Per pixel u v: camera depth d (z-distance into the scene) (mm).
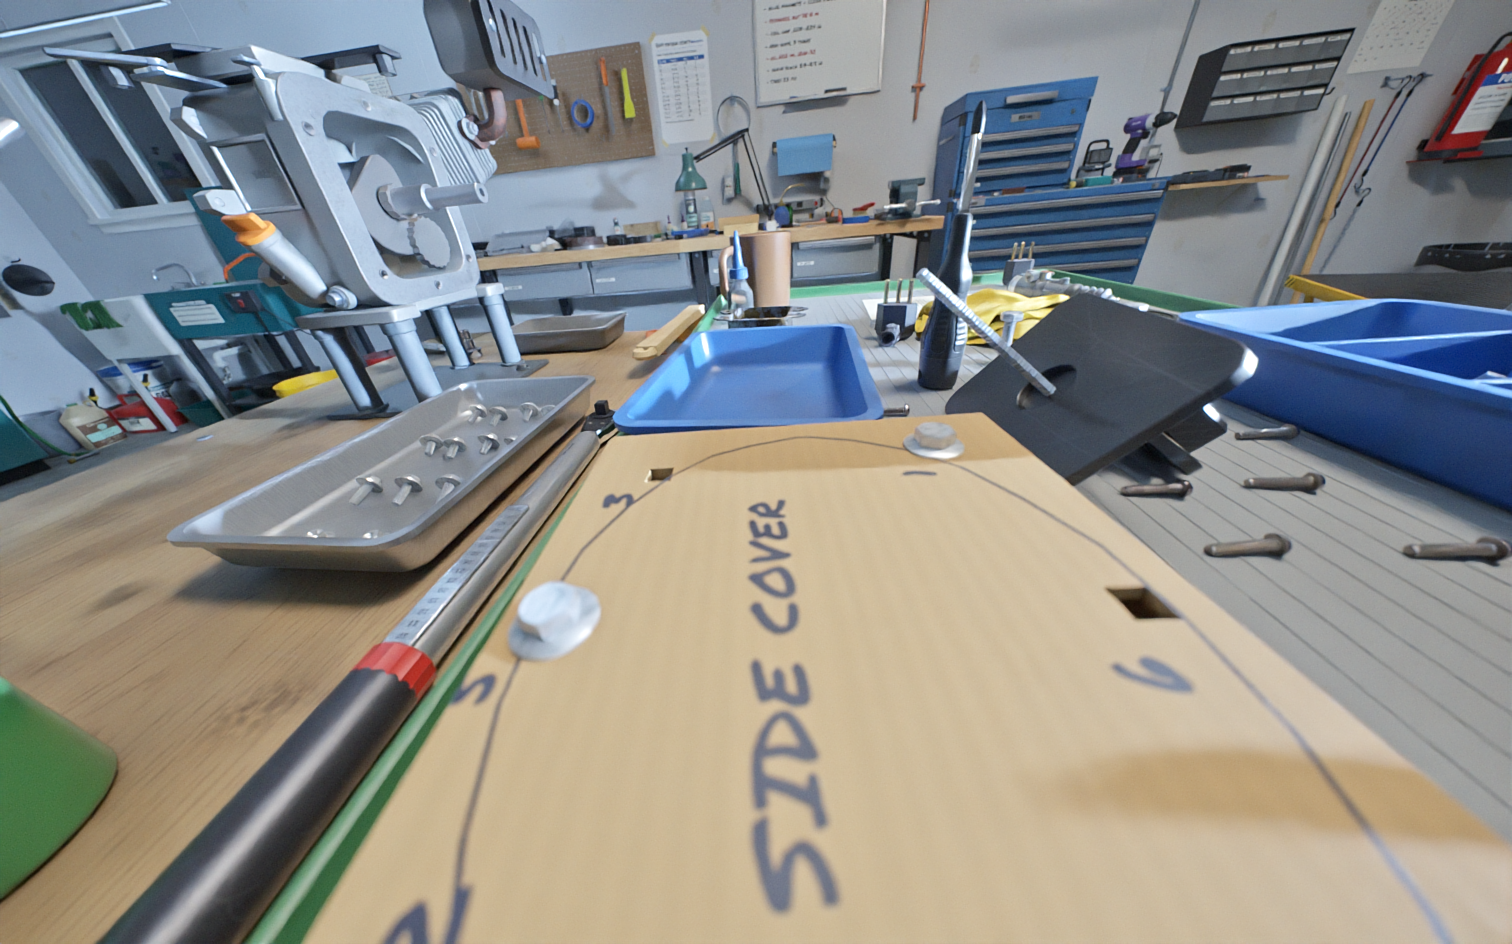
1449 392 155
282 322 2431
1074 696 76
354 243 389
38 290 2818
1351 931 50
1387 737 95
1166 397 141
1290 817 59
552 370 584
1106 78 2006
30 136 2560
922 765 69
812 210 2386
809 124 2195
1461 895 52
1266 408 219
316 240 388
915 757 70
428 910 58
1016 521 117
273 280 398
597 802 68
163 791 151
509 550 227
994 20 1944
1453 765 89
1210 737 69
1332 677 107
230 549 229
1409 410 169
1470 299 1034
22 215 2799
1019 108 1834
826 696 80
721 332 351
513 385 424
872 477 143
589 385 391
